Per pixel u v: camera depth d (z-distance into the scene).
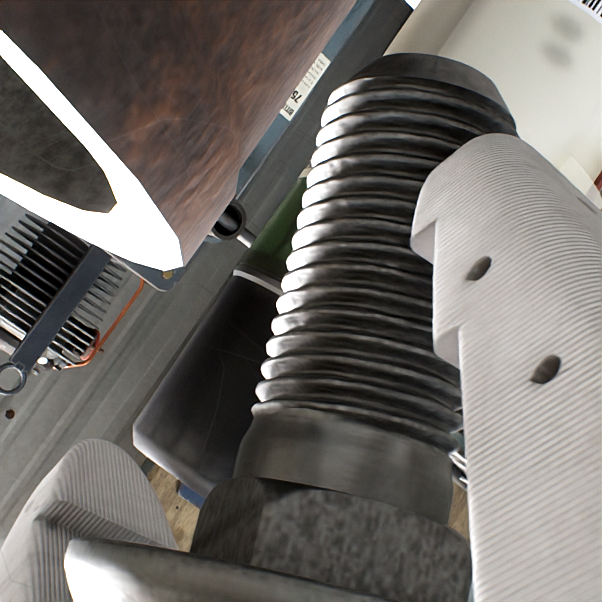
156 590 0.075
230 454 0.320
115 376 2.608
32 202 0.266
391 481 0.083
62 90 0.117
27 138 0.273
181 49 0.131
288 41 0.160
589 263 0.064
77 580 0.081
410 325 0.085
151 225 0.167
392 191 0.088
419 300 0.085
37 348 2.008
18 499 2.566
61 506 0.099
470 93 0.090
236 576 0.073
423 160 0.087
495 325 0.066
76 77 0.118
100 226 0.227
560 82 0.332
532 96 0.331
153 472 2.270
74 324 2.048
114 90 0.124
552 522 0.056
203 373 0.331
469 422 0.064
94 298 2.556
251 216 2.649
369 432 0.083
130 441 2.651
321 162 0.091
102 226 0.225
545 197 0.071
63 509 0.099
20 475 2.559
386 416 0.083
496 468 0.060
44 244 2.067
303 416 0.084
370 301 0.086
